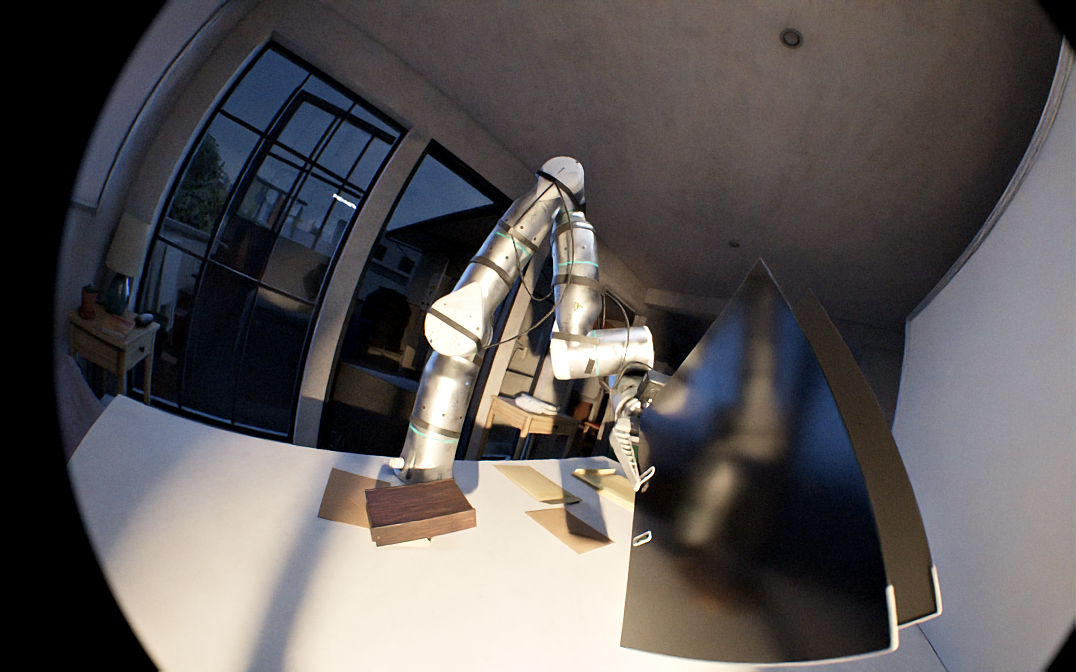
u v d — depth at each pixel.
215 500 0.163
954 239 0.993
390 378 1.643
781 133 1.122
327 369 1.263
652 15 0.769
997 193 0.549
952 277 0.582
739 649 0.118
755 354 0.245
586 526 0.692
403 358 3.499
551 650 0.271
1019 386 0.233
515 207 0.620
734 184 1.622
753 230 1.989
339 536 0.299
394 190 1.386
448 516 0.408
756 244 2.142
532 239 0.634
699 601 0.175
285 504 0.276
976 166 0.557
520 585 0.395
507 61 1.137
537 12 0.832
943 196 0.837
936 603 0.062
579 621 0.346
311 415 1.195
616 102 1.304
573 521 0.697
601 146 1.684
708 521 0.215
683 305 3.662
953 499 0.373
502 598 0.348
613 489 0.986
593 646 0.297
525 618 0.321
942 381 0.600
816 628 0.087
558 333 0.643
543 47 1.029
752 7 0.596
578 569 0.495
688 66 0.970
